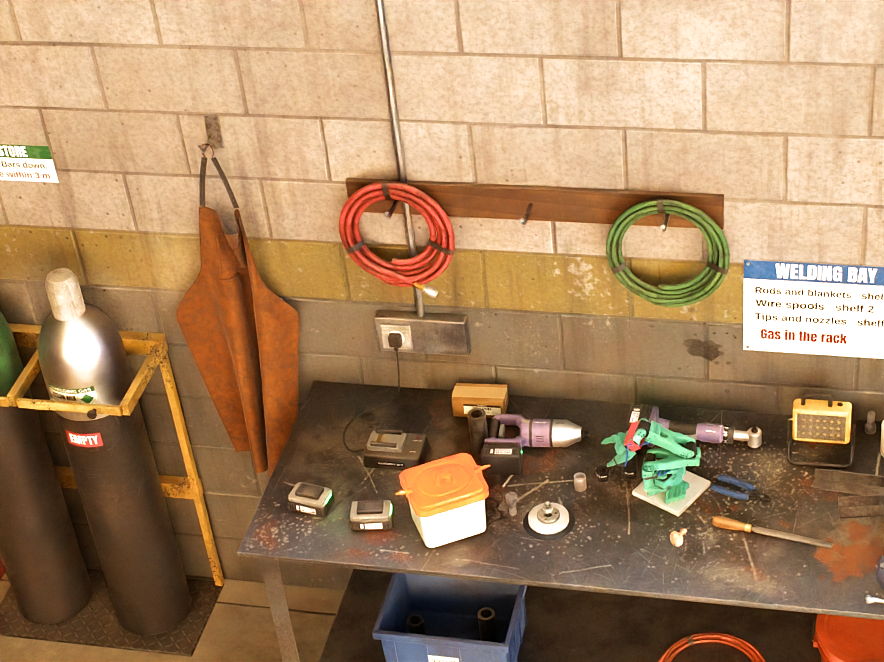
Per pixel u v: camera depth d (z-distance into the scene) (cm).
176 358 529.2
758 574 443.0
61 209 503.1
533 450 487.9
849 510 457.2
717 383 488.8
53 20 463.3
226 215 491.0
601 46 431.9
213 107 469.2
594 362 494.0
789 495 464.3
